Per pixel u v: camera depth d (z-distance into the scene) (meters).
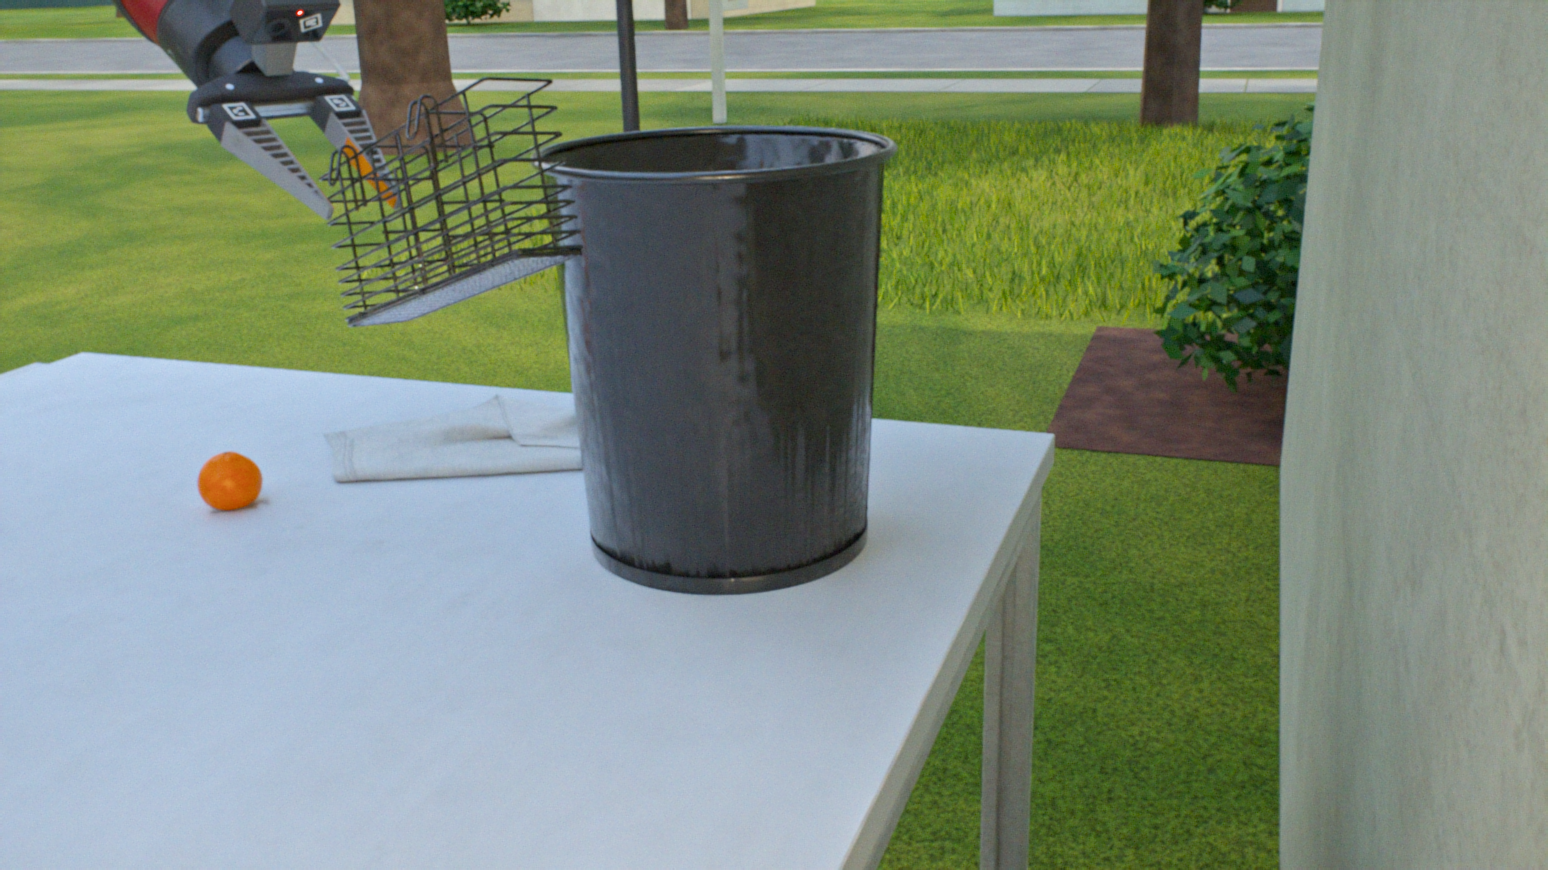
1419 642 0.825
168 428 1.544
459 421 1.531
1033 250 6.537
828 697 0.941
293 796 0.846
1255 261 3.996
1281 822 2.178
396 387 1.670
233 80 1.077
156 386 1.704
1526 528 0.553
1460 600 0.694
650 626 1.050
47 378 1.753
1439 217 0.898
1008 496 1.279
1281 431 4.037
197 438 1.508
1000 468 1.349
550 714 0.930
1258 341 3.994
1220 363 4.094
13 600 1.126
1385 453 1.105
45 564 1.194
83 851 0.799
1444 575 0.752
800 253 1.013
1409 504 0.927
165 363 1.804
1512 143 0.657
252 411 1.595
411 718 0.931
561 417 1.467
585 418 1.110
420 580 1.141
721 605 1.080
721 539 1.079
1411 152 1.102
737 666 0.986
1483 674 0.617
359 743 0.902
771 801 0.827
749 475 1.062
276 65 1.084
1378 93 1.482
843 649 1.006
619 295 1.028
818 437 1.076
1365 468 1.266
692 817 0.814
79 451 1.478
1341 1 2.501
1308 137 4.108
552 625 1.056
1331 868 1.266
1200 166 8.535
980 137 10.166
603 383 1.070
